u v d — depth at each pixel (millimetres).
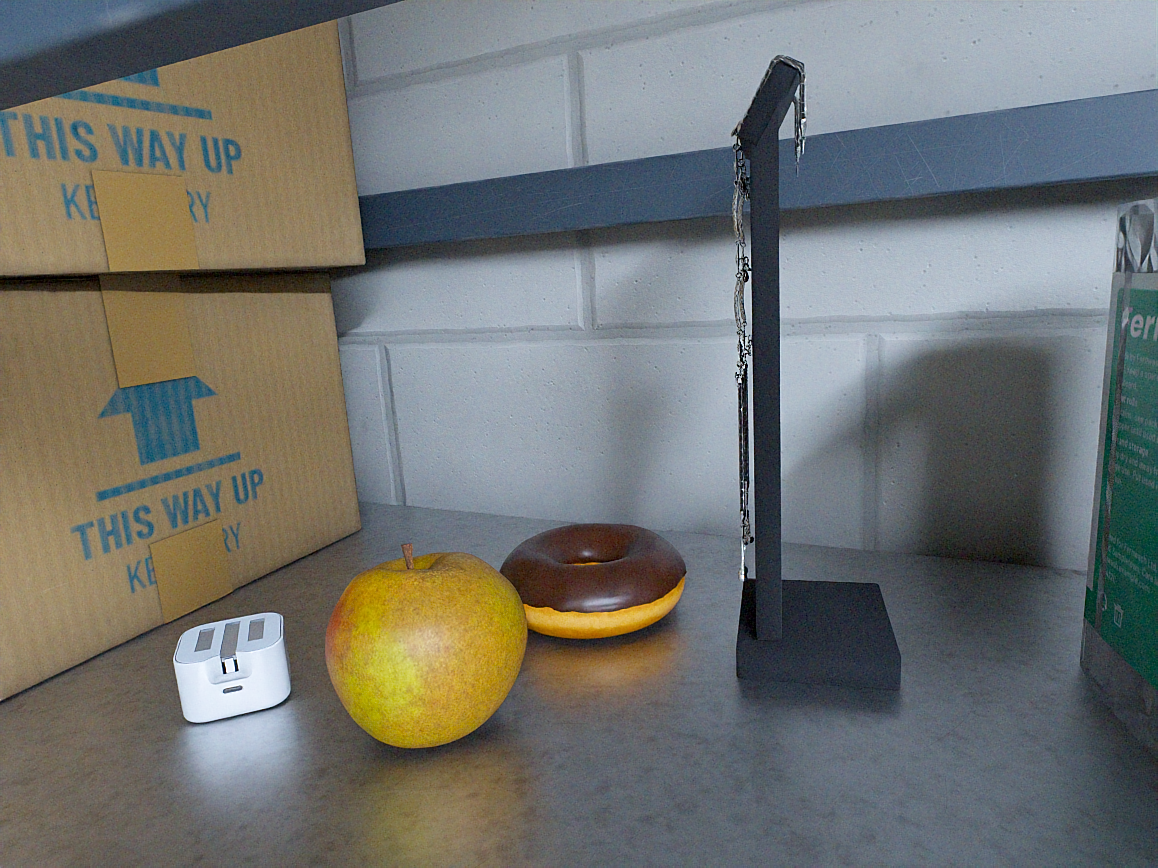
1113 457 300
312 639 415
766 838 250
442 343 635
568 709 332
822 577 453
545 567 394
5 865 260
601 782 283
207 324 465
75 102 370
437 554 340
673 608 425
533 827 262
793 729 308
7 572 369
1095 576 319
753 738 304
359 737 322
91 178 378
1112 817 250
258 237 458
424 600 296
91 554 406
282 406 521
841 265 485
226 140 437
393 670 286
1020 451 464
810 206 451
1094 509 319
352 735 323
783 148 449
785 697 331
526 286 588
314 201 490
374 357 670
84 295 397
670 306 541
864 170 433
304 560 538
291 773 300
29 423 376
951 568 454
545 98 548
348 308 671
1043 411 454
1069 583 424
